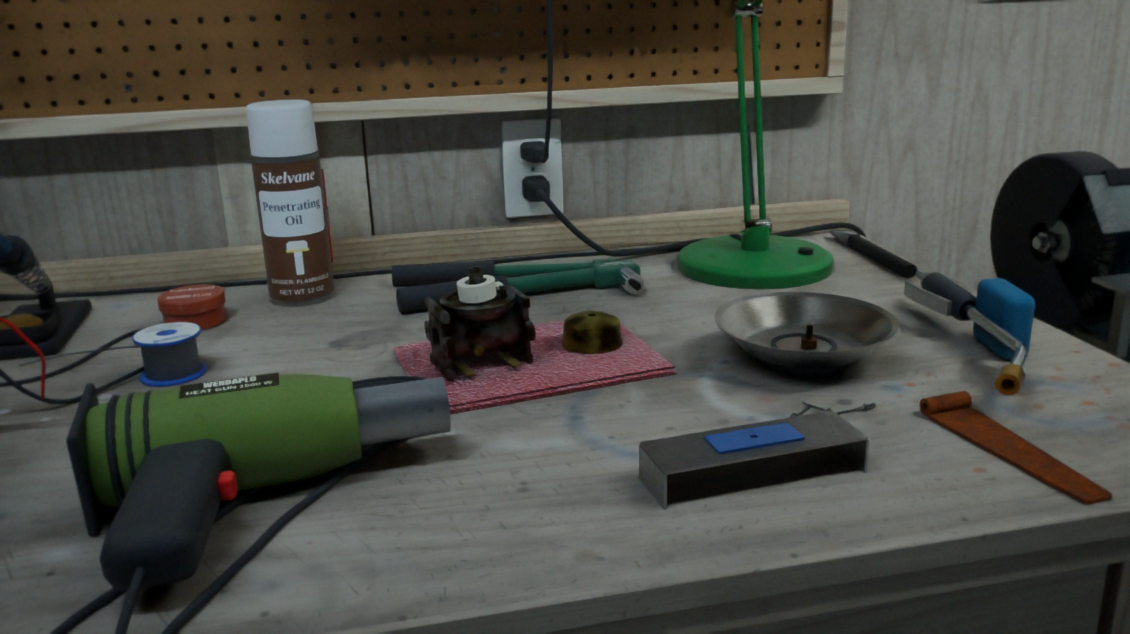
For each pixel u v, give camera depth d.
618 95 1.127
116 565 0.502
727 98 1.158
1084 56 1.281
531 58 1.098
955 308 0.861
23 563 0.568
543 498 0.624
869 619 0.638
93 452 0.587
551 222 1.178
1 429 0.744
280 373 0.836
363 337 0.916
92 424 0.594
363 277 1.103
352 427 0.631
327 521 0.604
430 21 1.062
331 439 0.625
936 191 1.293
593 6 1.096
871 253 1.110
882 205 1.281
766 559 0.552
